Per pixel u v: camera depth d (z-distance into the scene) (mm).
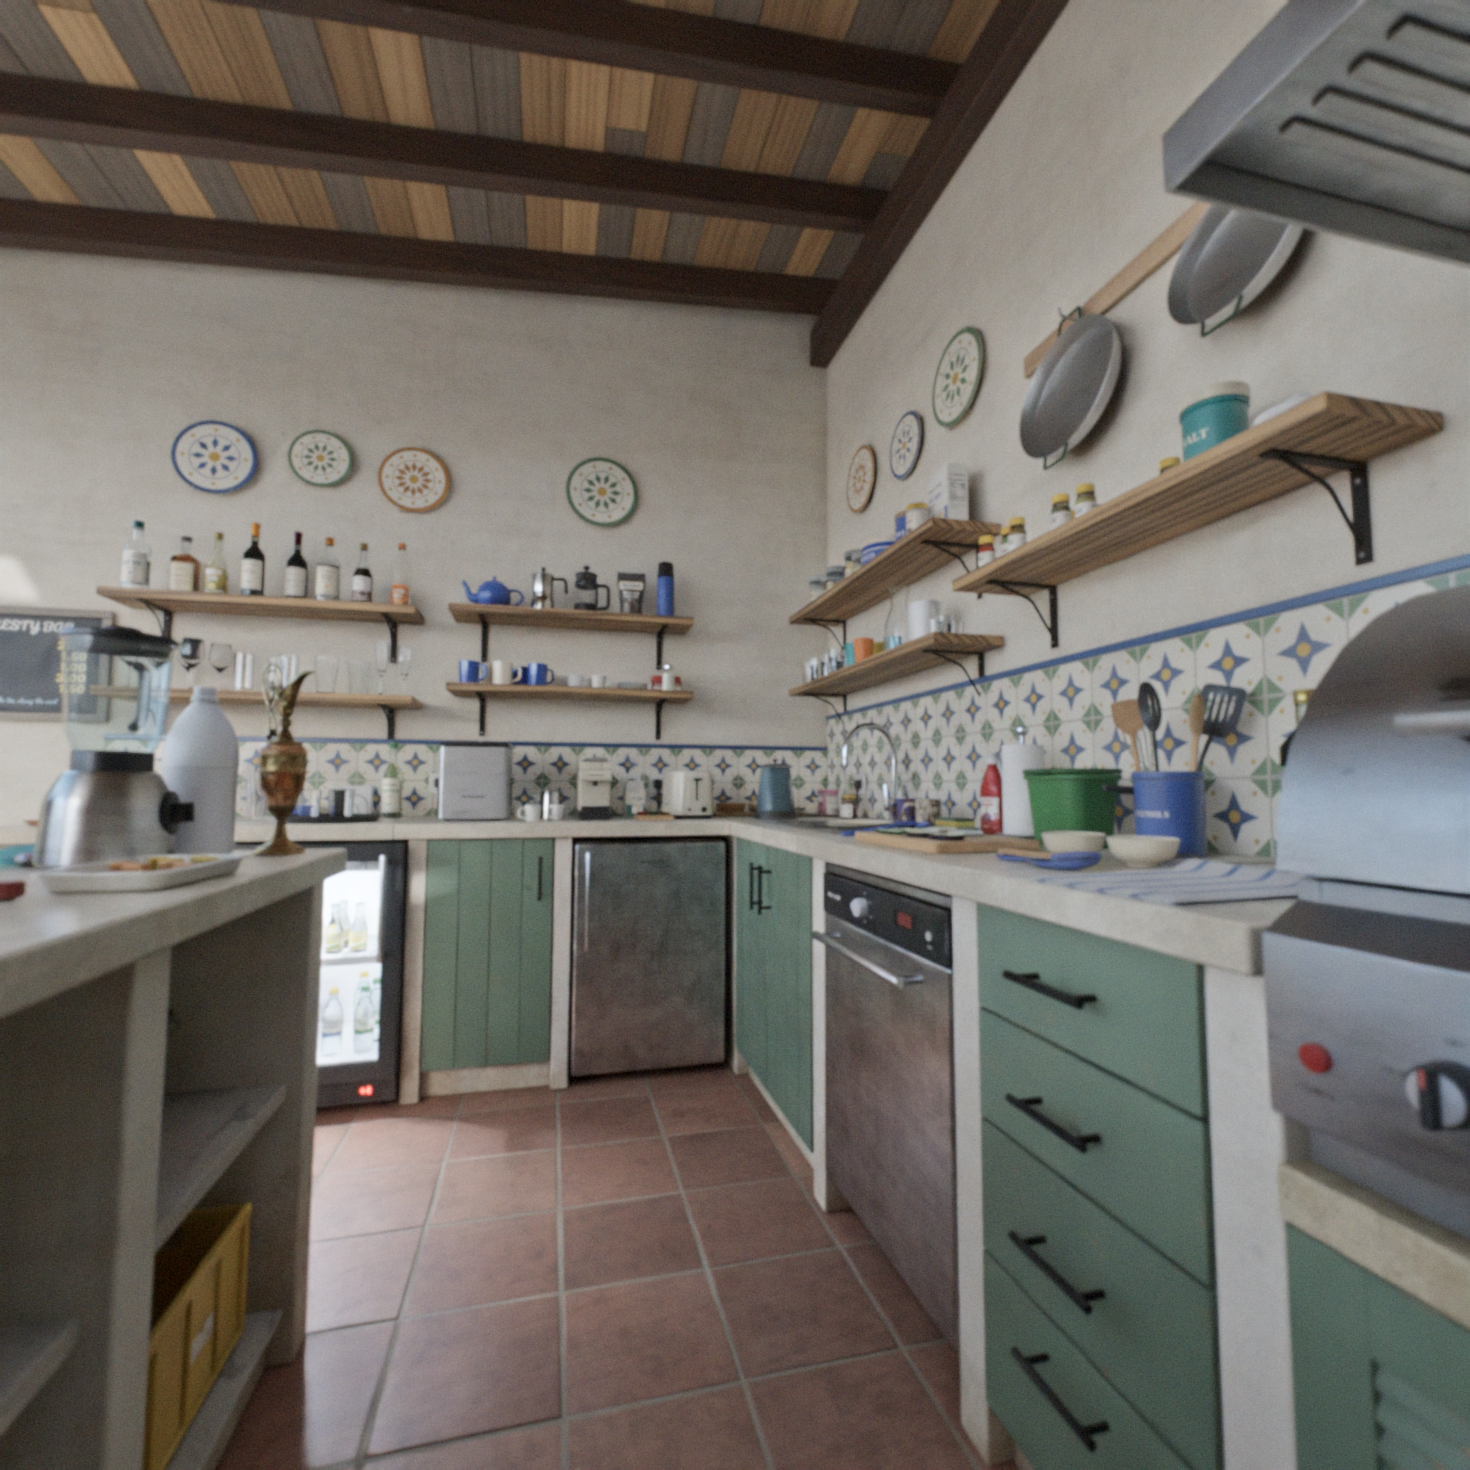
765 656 3453
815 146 2717
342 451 3020
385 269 2970
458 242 3038
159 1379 987
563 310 3321
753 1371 1303
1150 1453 817
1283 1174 672
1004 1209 1083
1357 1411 611
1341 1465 623
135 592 2622
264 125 2378
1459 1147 531
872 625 3048
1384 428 1084
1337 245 1251
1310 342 1293
